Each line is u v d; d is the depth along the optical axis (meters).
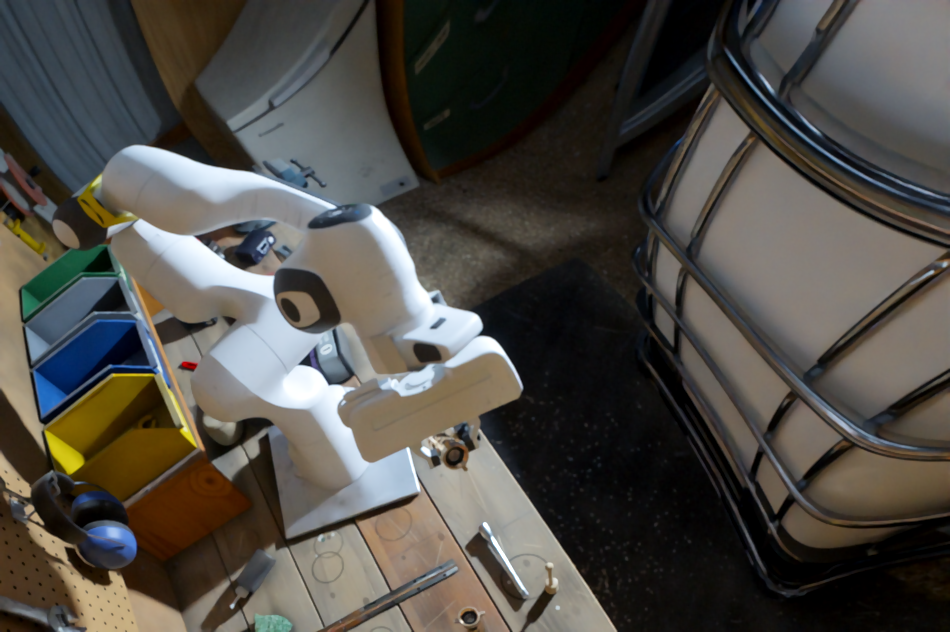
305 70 1.877
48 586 0.874
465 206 2.420
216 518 1.283
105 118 2.354
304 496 1.228
